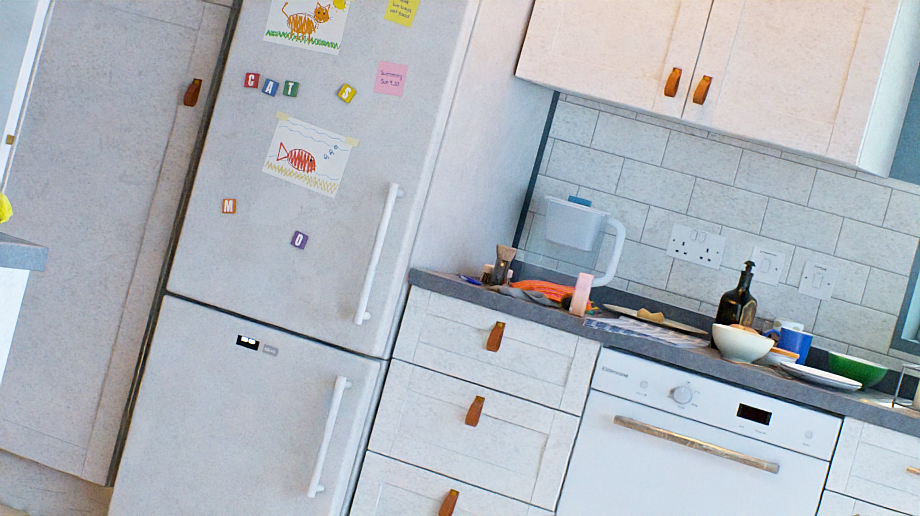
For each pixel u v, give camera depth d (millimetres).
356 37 5859
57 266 6258
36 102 6314
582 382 5657
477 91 5915
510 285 6037
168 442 5988
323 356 5839
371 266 5739
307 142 5891
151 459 6004
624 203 6273
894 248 5994
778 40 5815
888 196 6008
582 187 6320
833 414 5478
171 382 5995
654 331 5827
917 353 5963
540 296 5757
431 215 5865
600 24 5993
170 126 6154
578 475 5648
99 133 6234
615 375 5622
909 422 5336
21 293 3658
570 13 6025
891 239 5998
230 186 5965
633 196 6265
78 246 6237
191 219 6002
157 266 6133
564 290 5937
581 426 5653
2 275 3599
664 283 6218
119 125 6212
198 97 6118
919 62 6006
